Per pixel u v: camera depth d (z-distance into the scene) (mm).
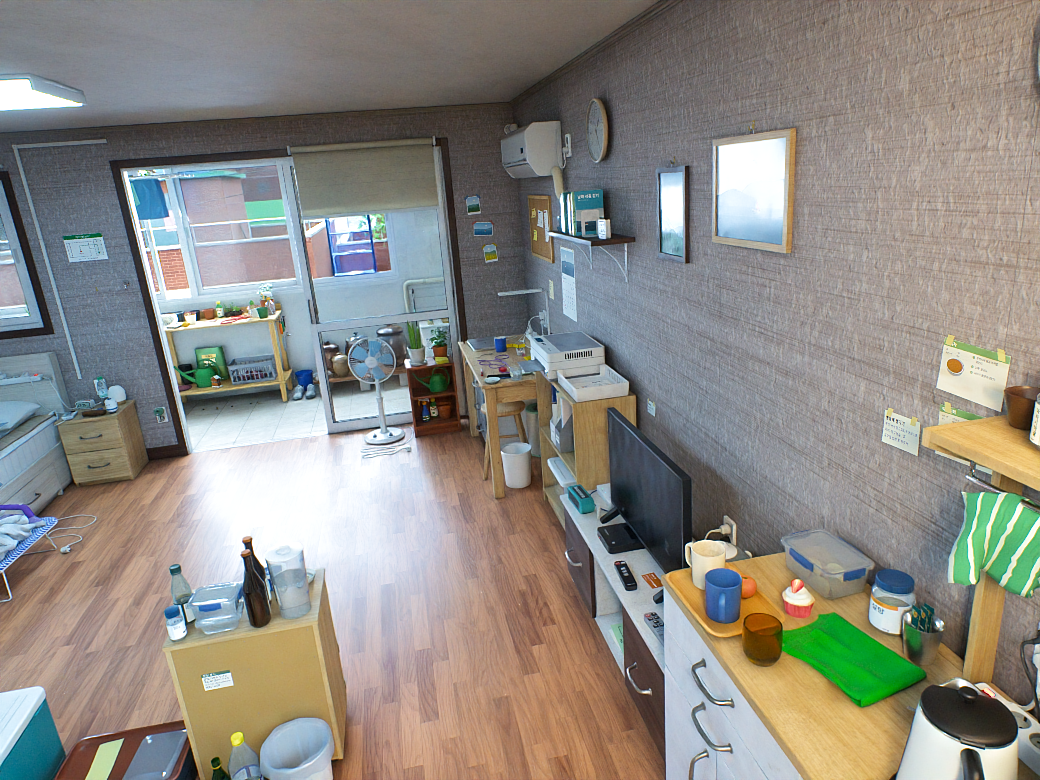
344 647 2883
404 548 3636
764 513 2124
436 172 5053
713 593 1513
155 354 4996
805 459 1863
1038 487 930
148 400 5078
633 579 2388
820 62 1589
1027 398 1057
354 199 4948
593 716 2411
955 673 1335
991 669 1297
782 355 1908
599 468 3172
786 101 1737
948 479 1372
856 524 1682
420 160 4965
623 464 2648
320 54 2755
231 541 3859
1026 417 1071
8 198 4532
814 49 1604
